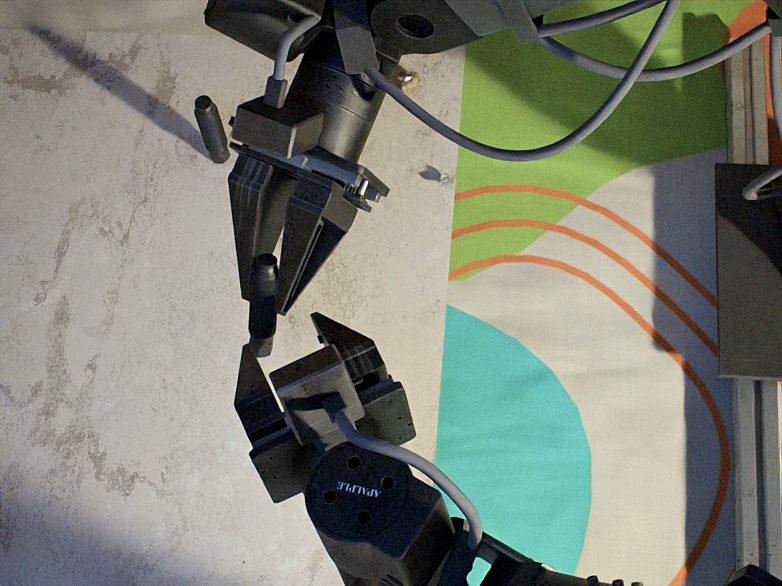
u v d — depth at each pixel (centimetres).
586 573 104.5
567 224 117.5
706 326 112.6
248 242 94.4
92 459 110.9
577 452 108.7
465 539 79.2
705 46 124.5
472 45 126.2
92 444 111.5
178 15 129.8
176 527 108.0
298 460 85.1
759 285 109.9
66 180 122.6
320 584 105.4
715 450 108.0
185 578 106.2
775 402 106.2
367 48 89.9
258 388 86.3
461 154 121.2
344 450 76.0
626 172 119.4
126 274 118.1
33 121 125.5
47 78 127.5
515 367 112.1
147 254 118.8
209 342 114.8
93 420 112.4
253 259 95.2
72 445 111.6
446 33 87.3
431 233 117.9
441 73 125.0
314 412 80.0
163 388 113.2
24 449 111.7
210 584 105.9
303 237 92.1
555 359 112.2
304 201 91.1
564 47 84.6
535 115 122.5
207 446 110.8
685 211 117.3
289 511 108.0
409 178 120.4
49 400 113.4
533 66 124.7
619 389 110.7
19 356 115.3
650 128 121.1
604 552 105.1
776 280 110.0
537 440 109.3
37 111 126.0
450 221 118.3
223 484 109.3
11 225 120.9
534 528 106.2
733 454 107.6
